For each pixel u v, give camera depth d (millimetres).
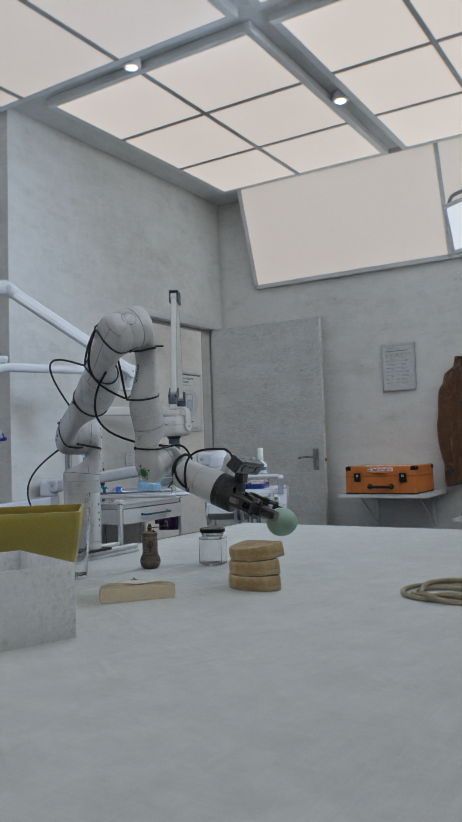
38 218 4243
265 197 5417
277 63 3641
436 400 4930
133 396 1612
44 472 4178
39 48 3425
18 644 1026
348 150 4769
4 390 4022
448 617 1127
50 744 684
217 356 5689
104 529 4574
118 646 1024
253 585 1380
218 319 5822
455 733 678
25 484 4054
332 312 5354
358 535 2166
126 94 3913
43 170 4296
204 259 5699
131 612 1237
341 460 5285
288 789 579
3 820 541
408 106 4143
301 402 5294
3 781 607
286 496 3367
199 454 3812
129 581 1363
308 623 1122
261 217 5477
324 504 5176
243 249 5774
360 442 5211
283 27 3316
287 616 1173
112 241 4788
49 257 4302
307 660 929
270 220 5447
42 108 4126
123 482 4751
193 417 7911
